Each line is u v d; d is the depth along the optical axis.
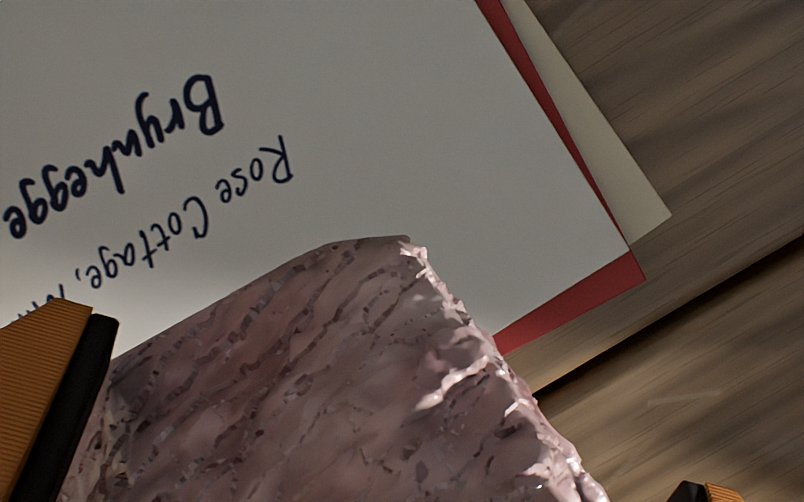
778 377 0.211
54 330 0.067
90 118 0.197
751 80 0.200
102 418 0.075
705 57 0.199
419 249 0.071
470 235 0.200
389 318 0.064
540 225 0.199
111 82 0.196
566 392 0.214
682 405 0.213
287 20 0.193
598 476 0.216
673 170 0.204
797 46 0.199
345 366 0.062
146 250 0.202
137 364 0.073
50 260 0.202
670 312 0.211
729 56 0.199
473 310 0.203
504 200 0.199
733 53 0.199
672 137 0.202
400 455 0.056
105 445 0.073
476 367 0.060
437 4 0.192
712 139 0.202
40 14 0.193
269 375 0.066
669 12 0.198
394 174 0.198
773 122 0.201
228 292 0.203
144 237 0.201
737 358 0.211
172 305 0.204
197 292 0.203
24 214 0.201
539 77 0.196
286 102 0.196
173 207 0.200
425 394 0.058
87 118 0.197
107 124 0.197
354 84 0.195
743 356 0.210
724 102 0.201
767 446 0.214
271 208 0.200
